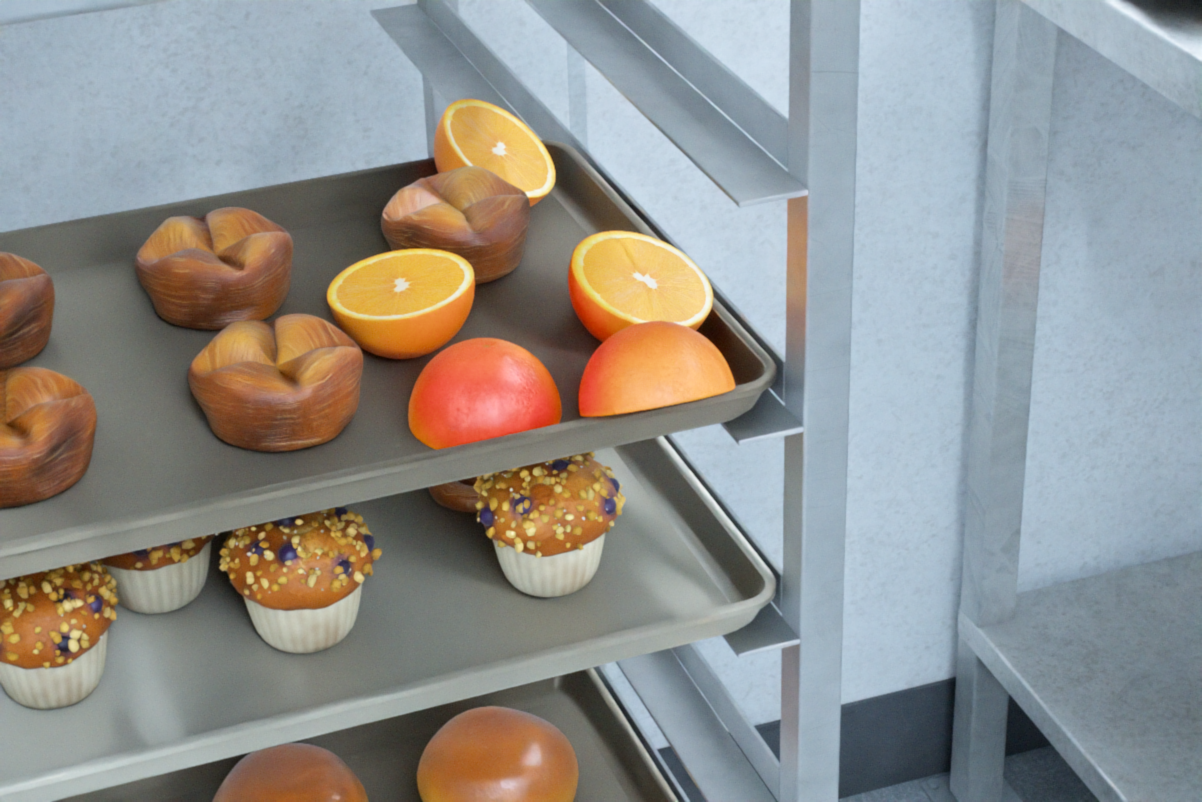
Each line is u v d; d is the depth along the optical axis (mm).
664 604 1218
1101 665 2046
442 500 1305
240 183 1737
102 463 1112
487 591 1233
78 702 1158
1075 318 2065
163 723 1141
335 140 1746
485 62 1531
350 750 1525
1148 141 2001
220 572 1256
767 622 1207
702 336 1108
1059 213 2005
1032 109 1856
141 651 1194
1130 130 1989
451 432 1106
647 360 1083
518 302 1248
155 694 1162
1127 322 2087
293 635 1171
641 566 1250
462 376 1108
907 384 2036
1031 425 2106
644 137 1834
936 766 2261
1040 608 2125
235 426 1105
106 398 1168
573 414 1141
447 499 1303
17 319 1181
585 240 1191
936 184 1948
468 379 1107
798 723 1222
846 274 1097
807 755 1233
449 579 1244
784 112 1866
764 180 1078
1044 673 2038
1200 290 2098
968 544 2086
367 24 1712
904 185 1938
